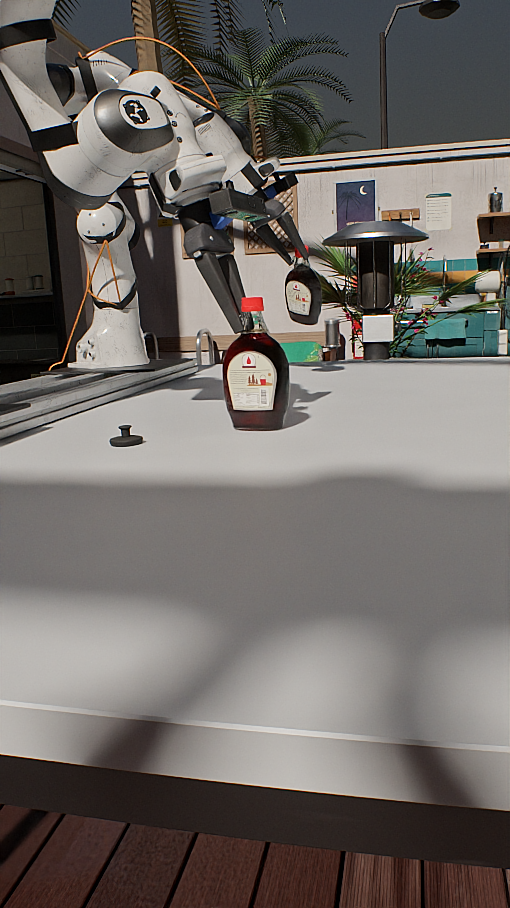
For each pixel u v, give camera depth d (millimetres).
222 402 1228
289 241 5795
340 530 499
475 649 318
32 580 429
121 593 403
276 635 342
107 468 738
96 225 1466
